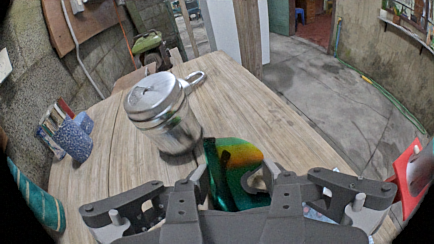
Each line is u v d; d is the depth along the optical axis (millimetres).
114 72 785
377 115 783
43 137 103
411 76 509
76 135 144
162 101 113
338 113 974
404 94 642
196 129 164
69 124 135
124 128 209
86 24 461
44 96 175
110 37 828
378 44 895
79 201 82
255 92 226
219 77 277
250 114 193
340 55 1533
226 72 287
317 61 1632
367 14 884
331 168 106
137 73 706
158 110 112
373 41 952
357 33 1138
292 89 1335
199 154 158
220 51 372
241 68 289
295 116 174
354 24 1126
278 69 1642
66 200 70
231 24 1382
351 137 765
